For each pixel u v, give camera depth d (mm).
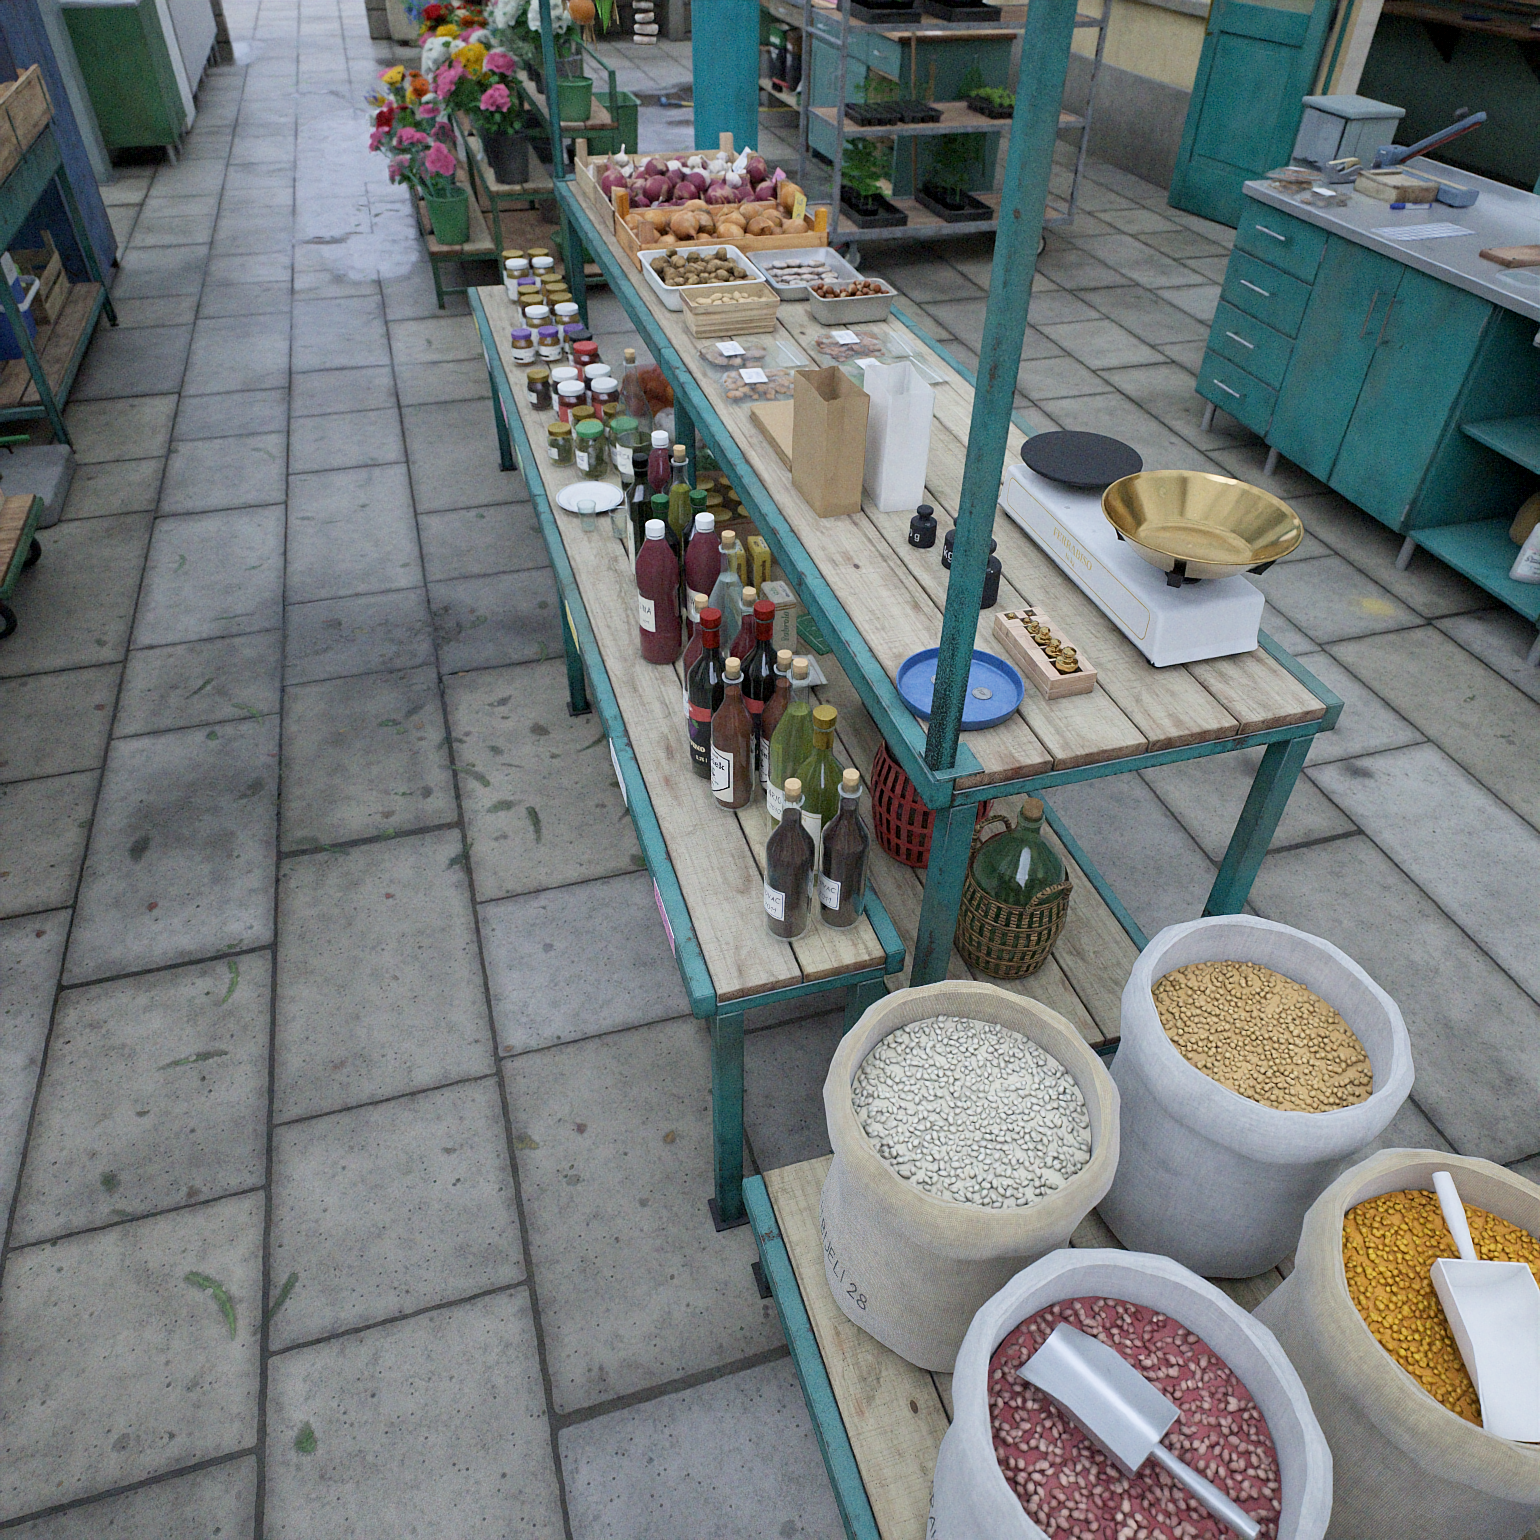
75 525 3708
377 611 3361
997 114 5670
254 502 3853
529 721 2980
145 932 2405
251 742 2889
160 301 5319
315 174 7114
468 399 4543
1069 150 8067
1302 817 2762
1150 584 1597
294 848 2605
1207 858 2646
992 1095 1369
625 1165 2021
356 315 5236
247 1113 2084
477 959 2370
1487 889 2590
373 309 5301
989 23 5282
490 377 3858
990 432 1129
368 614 3348
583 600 2284
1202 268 6056
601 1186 1990
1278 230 3844
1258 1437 1096
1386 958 2427
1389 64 7948
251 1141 2041
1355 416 3669
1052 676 1523
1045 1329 1172
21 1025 2219
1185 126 6706
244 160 7339
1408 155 3874
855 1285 1407
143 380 4615
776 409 2194
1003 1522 990
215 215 6394
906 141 6452
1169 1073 1351
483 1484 1636
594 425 2633
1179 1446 1092
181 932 2407
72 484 3923
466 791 2766
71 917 2432
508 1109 2102
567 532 2489
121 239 6022
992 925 1932
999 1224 1194
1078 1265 1159
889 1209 1233
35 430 4240
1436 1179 1240
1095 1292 1197
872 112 5515
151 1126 2059
